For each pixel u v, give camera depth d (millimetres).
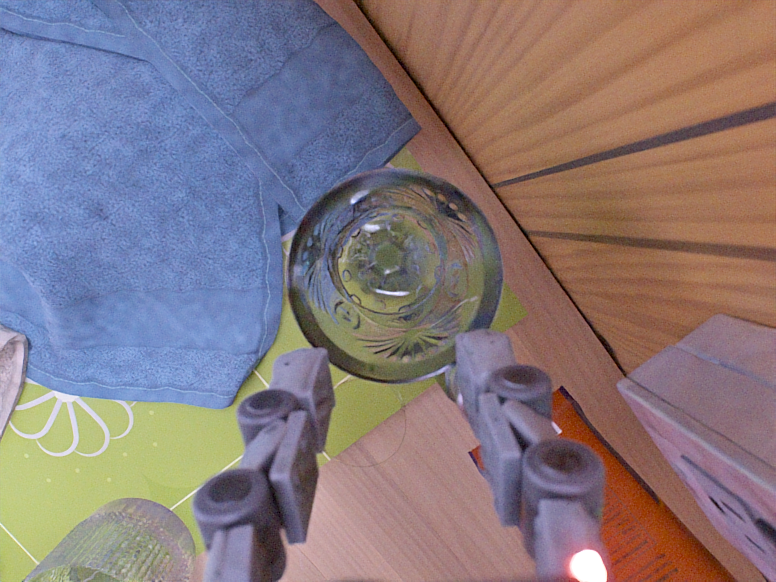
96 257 286
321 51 289
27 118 267
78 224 273
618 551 228
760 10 81
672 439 144
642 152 142
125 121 269
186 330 318
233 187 288
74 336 307
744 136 103
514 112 205
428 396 337
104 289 300
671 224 154
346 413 335
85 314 301
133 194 276
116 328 318
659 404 142
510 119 215
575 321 331
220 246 298
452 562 355
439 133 313
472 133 279
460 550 354
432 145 314
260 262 305
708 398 132
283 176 294
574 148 179
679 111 116
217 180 284
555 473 80
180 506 344
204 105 272
